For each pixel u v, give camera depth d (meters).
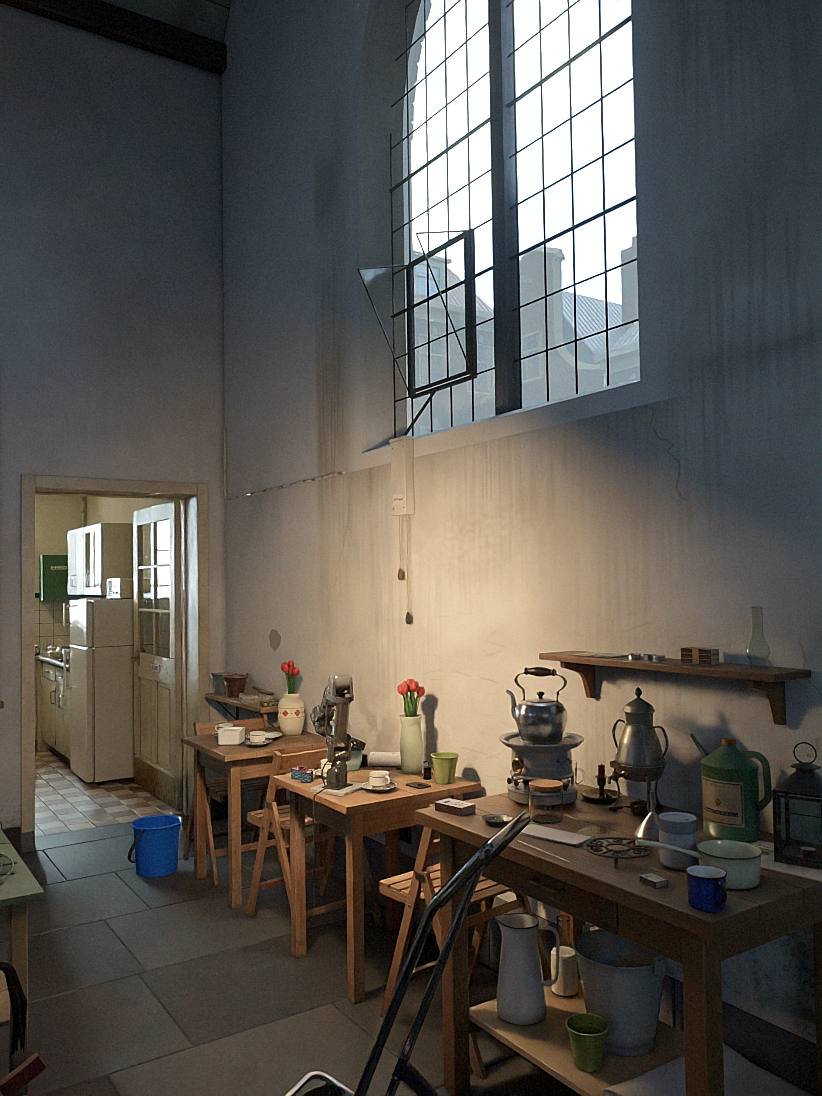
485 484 3.506
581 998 2.731
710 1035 1.866
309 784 3.498
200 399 5.771
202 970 3.487
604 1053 2.412
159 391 5.619
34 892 2.648
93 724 6.733
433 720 3.800
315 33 4.777
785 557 2.398
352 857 3.201
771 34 2.443
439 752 3.549
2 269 5.122
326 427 4.644
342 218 4.510
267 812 3.908
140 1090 2.665
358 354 4.364
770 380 2.439
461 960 2.636
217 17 5.820
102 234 5.453
